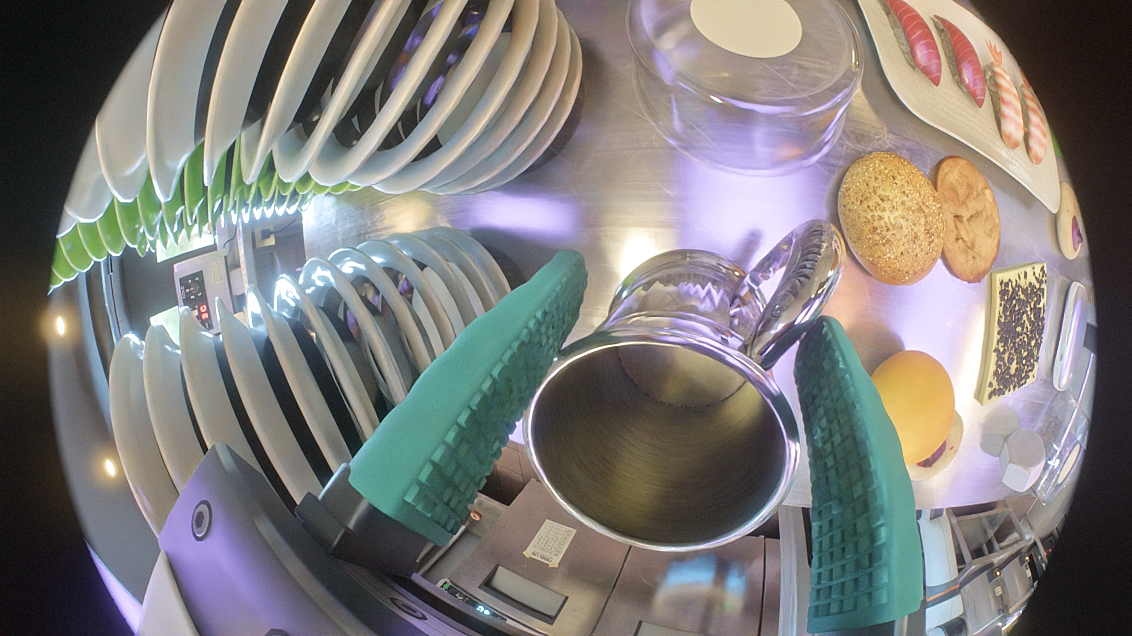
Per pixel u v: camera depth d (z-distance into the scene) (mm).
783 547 507
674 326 74
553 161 176
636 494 113
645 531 94
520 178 190
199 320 556
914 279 85
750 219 140
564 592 883
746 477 89
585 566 996
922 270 78
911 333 107
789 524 514
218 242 720
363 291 174
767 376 57
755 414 117
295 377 75
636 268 176
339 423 99
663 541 88
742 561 911
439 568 1550
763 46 62
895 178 70
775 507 64
